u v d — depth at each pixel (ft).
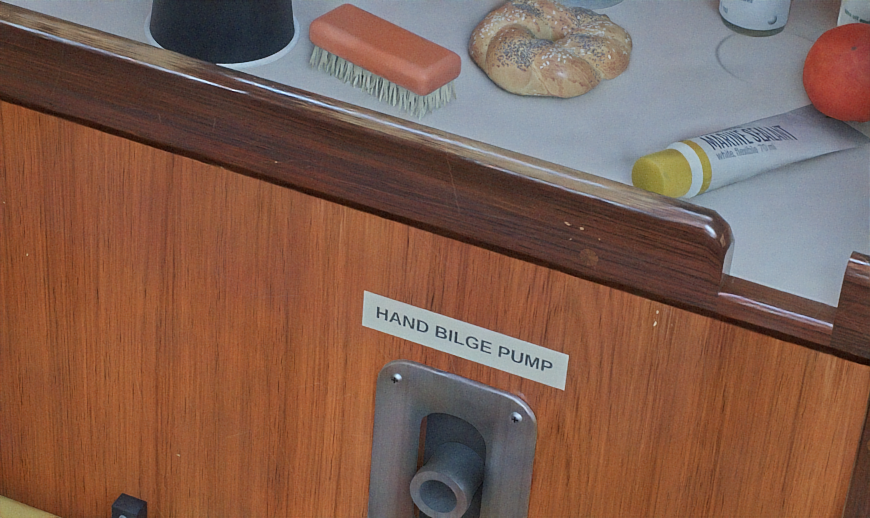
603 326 4.026
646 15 4.641
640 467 4.158
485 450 4.345
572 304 4.029
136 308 4.464
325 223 4.161
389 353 4.260
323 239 4.182
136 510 4.710
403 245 4.114
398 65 4.237
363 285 4.200
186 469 4.642
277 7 4.367
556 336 4.080
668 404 4.057
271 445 4.509
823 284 3.931
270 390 4.433
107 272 4.446
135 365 4.547
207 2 4.300
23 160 4.382
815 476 4.008
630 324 4.000
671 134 4.285
